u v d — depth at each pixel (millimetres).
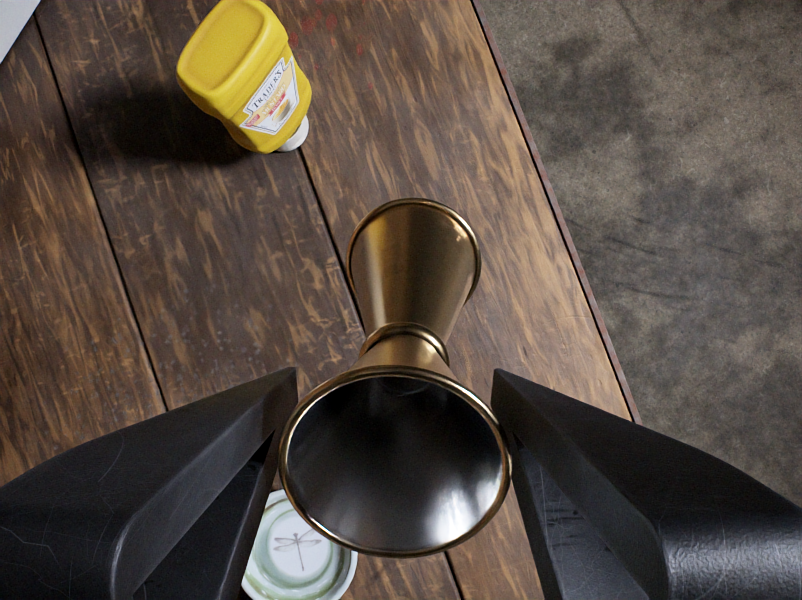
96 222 513
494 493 121
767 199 1369
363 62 507
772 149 1373
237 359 503
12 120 520
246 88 372
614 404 486
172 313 507
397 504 135
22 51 522
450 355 494
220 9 363
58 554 68
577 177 1392
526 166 497
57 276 513
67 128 518
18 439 509
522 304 493
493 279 495
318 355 500
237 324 504
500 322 493
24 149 519
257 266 505
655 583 71
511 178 497
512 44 1412
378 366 110
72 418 507
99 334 509
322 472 131
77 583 67
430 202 216
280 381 130
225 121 400
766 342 1356
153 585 103
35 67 521
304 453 126
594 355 488
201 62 362
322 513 127
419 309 165
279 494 471
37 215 516
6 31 506
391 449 147
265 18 361
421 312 164
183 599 101
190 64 363
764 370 1354
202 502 91
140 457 87
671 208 1379
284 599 476
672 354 1366
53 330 511
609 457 90
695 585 68
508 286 494
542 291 492
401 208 215
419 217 209
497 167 498
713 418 1356
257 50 361
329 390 112
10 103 521
